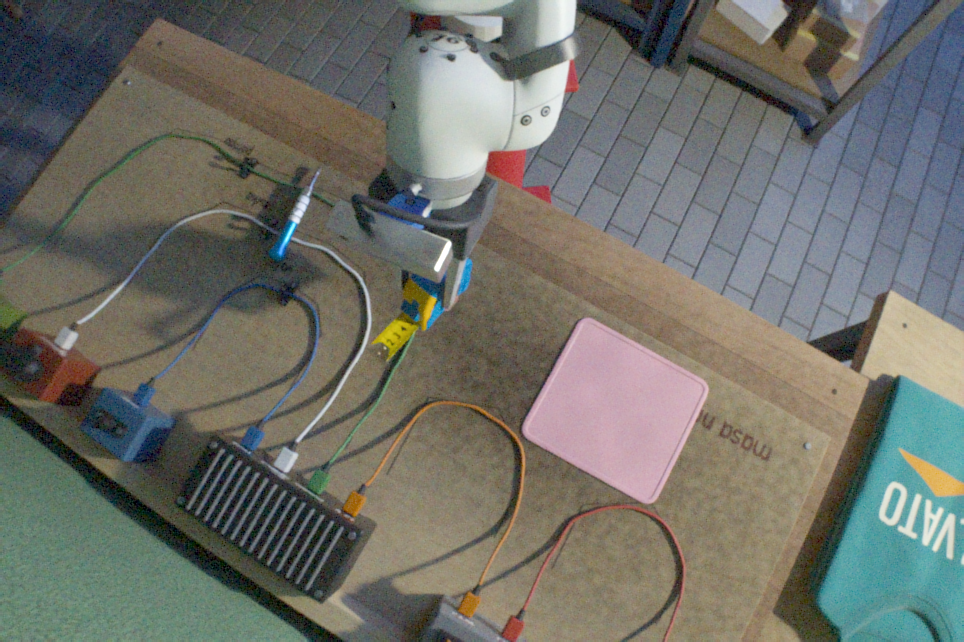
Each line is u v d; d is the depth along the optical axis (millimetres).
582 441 646
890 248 1647
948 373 713
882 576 626
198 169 728
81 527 508
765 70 1615
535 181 1689
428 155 372
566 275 704
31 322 683
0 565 388
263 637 521
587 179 1691
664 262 1633
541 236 715
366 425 653
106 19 1857
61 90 1790
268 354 672
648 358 667
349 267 692
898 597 621
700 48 1634
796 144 1719
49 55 1825
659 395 657
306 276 693
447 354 671
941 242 1647
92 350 674
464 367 667
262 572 575
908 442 660
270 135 751
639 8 1661
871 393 708
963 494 649
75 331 680
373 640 560
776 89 1611
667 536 624
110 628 398
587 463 641
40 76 1804
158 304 687
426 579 615
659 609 606
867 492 643
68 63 1814
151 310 685
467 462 644
